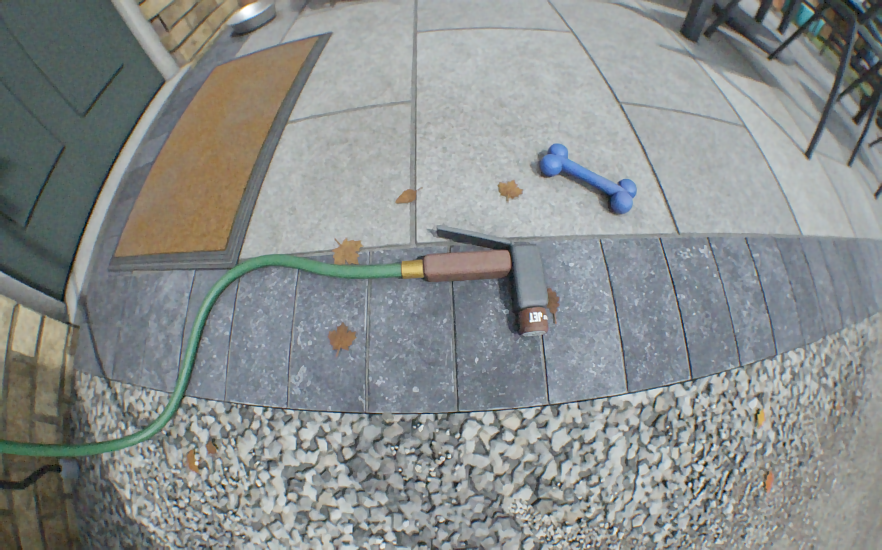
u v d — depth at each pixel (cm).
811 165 42.8
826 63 79.7
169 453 33.9
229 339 39.7
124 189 56.7
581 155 45.7
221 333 39.9
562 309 37.3
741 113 49.2
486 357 36.1
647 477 28.9
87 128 46.3
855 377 24.3
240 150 52.0
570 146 46.5
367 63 59.8
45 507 20.6
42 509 19.5
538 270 35.7
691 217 40.2
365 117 52.6
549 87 52.4
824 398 25.7
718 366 31.9
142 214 50.1
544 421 33.2
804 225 37.3
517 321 37.3
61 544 19.7
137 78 59.8
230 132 54.9
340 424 34.9
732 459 27.1
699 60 57.6
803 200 39.3
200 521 29.5
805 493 20.4
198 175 51.3
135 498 30.7
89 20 33.0
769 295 34.0
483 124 49.4
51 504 22.6
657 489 28.1
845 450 19.8
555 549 27.2
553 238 41.2
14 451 11.2
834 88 25.6
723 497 24.8
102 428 35.2
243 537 29.1
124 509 29.7
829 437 22.5
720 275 36.5
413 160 48.0
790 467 23.6
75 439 34.2
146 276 45.4
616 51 57.6
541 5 67.9
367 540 29.5
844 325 28.5
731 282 35.8
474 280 39.6
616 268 38.5
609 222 41.0
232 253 43.9
